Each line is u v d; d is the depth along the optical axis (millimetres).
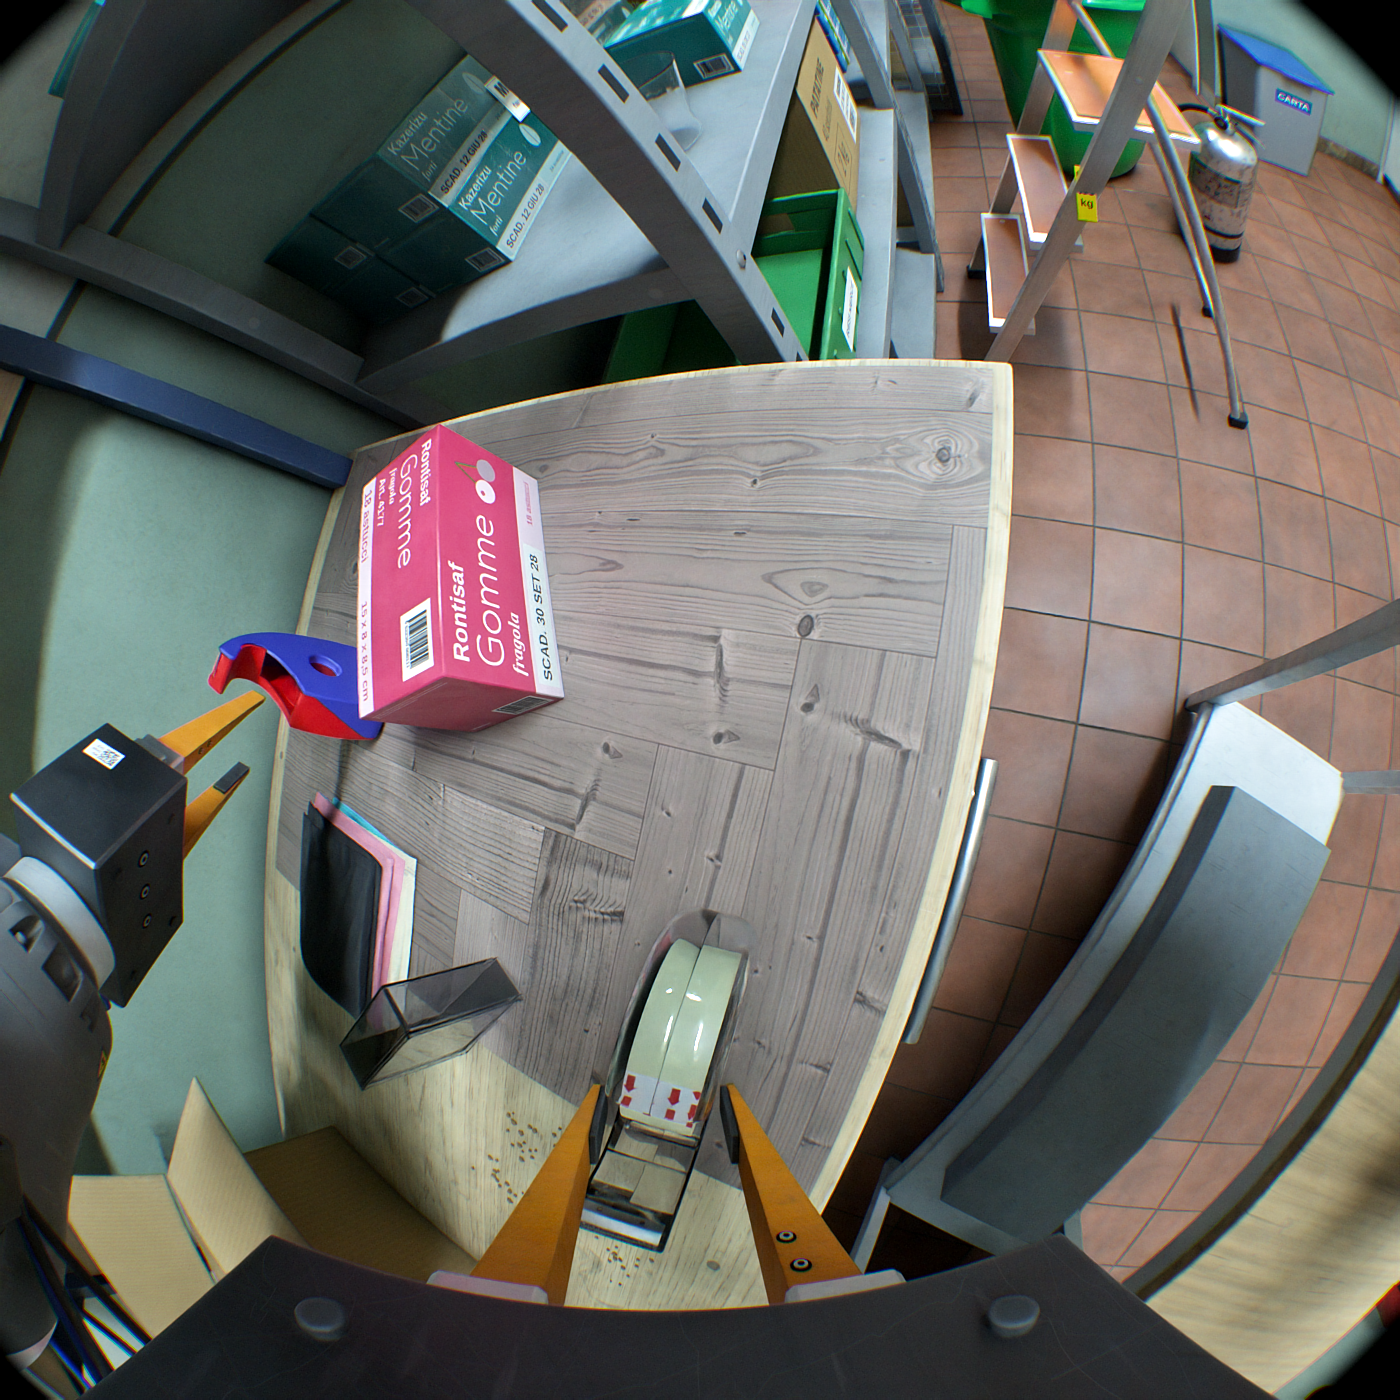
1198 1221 156
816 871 240
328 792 433
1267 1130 525
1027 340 990
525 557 316
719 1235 232
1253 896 535
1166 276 797
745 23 261
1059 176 547
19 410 196
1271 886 520
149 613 366
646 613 296
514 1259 61
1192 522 810
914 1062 966
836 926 232
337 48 252
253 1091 473
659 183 201
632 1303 248
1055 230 529
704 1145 245
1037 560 972
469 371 618
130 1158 296
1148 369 848
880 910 224
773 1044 237
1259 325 674
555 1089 291
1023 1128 646
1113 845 851
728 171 263
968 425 225
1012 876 938
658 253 278
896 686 233
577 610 318
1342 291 481
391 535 278
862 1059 217
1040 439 976
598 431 329
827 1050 225
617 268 292
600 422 329
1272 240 587
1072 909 872
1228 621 767
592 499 323
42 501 246
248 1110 461
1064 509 949
